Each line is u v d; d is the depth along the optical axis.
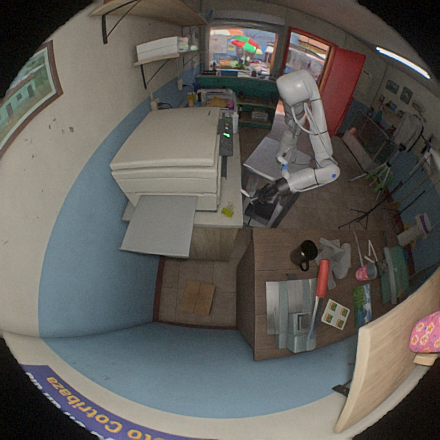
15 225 0.119
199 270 1.298
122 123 0.551
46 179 0.225
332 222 1.597
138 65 0.478
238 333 0.841
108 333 0.430
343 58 1.007
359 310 0.462
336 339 0.411
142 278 0.877
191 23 0.594
